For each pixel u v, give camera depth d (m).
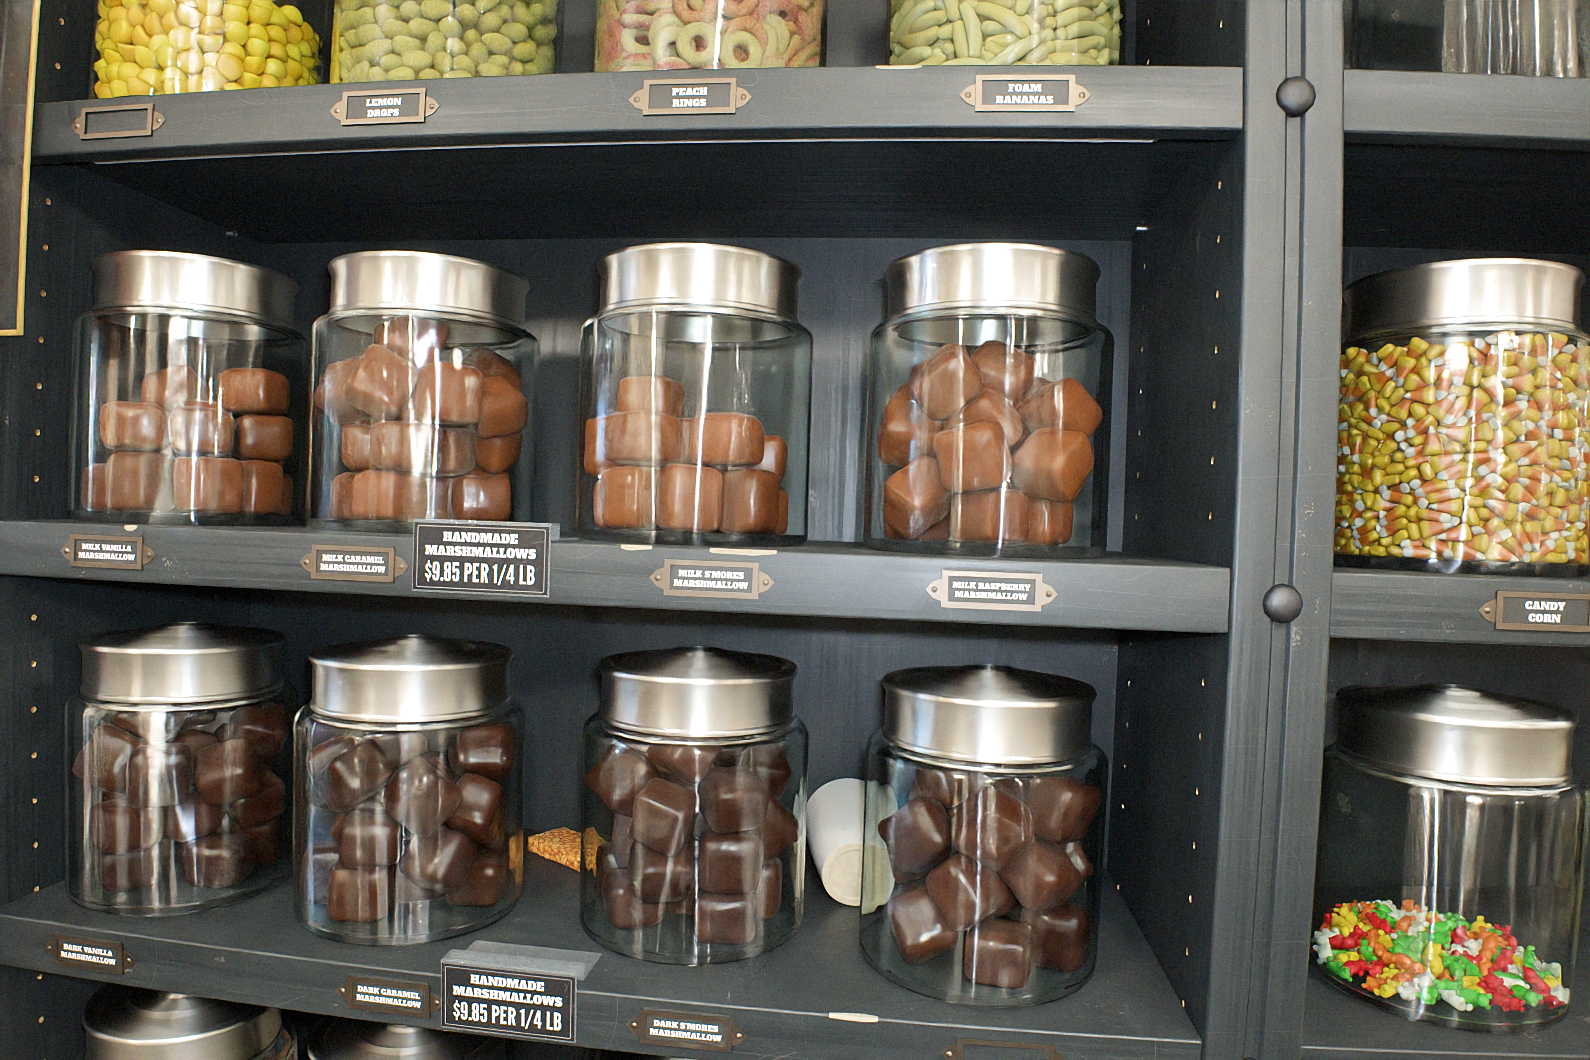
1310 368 0.575
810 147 0.693
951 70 0.601
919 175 0.742
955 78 0.601
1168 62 0.764
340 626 0.982
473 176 0.772
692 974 0.666
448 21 0.673
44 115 0.674
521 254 0.955
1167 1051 0.594
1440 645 0.863
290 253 0.983
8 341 0.698
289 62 0.752
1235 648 0.583
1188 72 0.585
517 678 0.961
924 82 0.603
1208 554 0.632
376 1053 0.710
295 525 0.817
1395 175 0.687
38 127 0.675
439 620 0.969
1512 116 0.563
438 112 0.639
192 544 0.664
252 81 0.722
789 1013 0.620
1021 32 0.624
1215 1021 0.586
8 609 0.707
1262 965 0.586
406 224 0.911
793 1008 0.623
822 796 0.870
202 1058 0.724
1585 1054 0.566
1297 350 0.578
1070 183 0.744
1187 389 0.694
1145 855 0.759
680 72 0.620
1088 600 0.596
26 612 0.724
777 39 0.663
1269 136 0.576
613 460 0.675
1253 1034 0.586
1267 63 0.576
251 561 0.659
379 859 0.689
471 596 0.641
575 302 0.949
